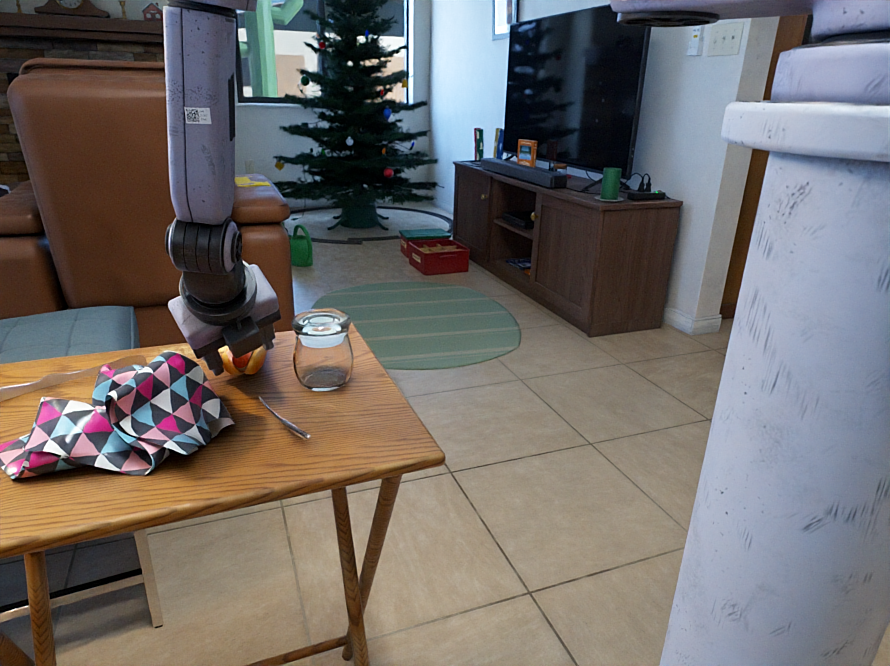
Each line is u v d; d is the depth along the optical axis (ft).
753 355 1.050
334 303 9.670
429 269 11.259
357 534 4.689
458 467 5.559
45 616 2.280
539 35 10.307
